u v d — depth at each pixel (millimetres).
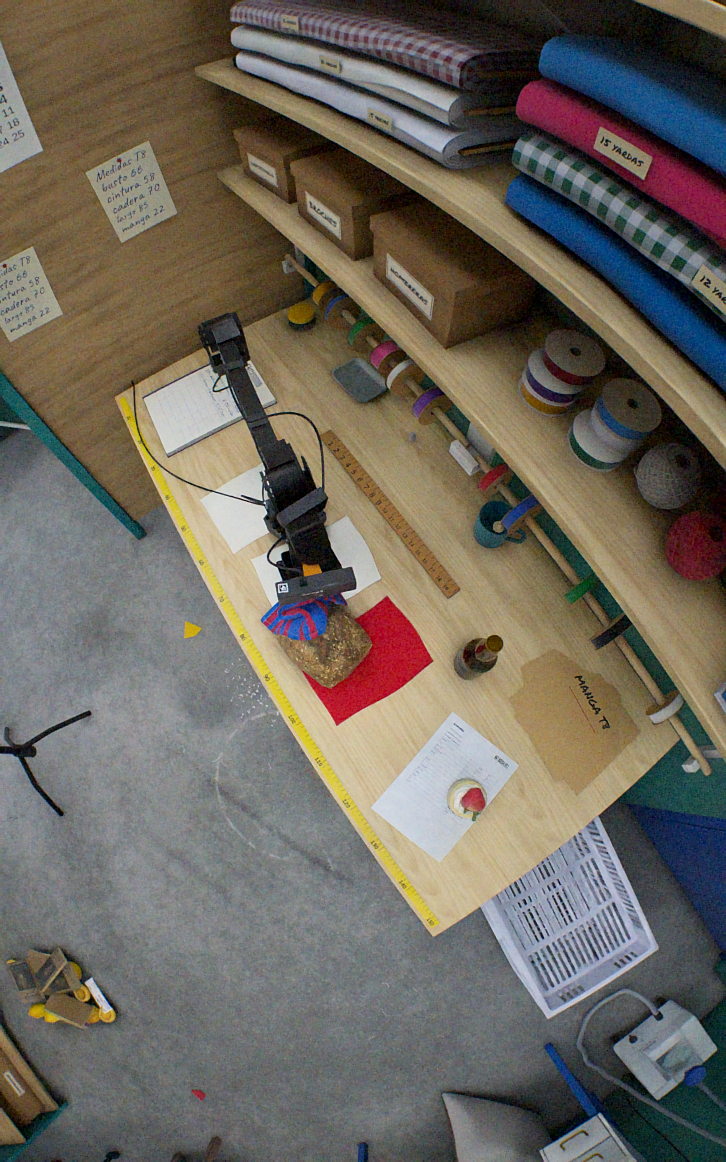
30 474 2090
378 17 356
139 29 525
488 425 623
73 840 1557
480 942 1467
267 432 812
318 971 1428
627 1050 1155
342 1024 1351
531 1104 1193
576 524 578
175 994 1367
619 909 1230
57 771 1645
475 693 999
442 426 1214
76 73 539
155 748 1695
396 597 1067
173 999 1359
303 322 1295
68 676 1775
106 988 1351
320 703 991
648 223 287
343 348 1301
